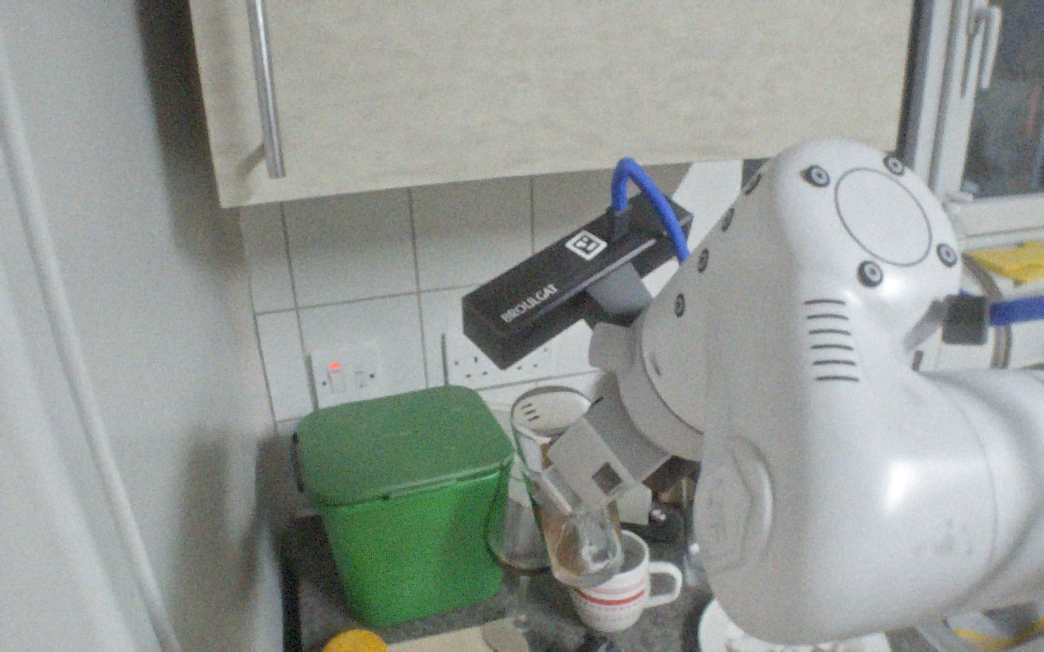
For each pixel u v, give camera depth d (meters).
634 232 0.349
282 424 0.930
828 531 0.164
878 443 0.170
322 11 0.481
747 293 0.210
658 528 0.924
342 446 0.774
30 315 0.265
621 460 0.315
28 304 0.264
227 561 0.583
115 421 0.353
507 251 0.928
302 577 0.871
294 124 0.505
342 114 0.512
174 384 0.499
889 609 0.169
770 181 0.211
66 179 0.324
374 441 0.783
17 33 0.278
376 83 0.510
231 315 0.864
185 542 0.455
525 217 0.917
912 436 0.173
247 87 0.486
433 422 0.817
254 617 0.659
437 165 0.545
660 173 0.945
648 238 0.347
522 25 0.522
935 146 1.211
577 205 0.930
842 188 0.206
